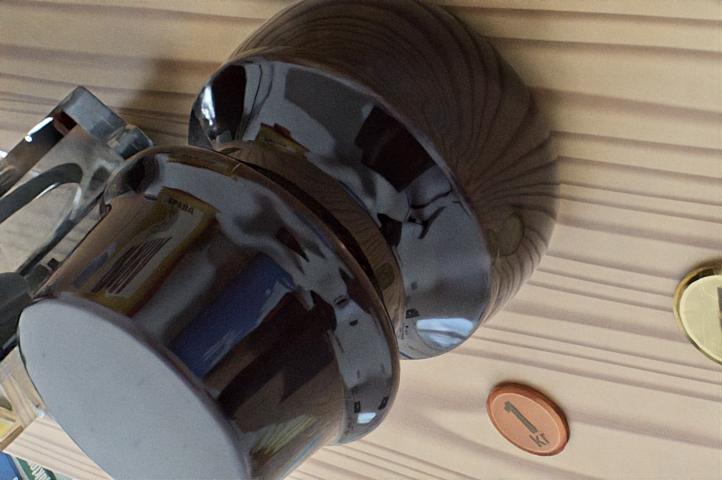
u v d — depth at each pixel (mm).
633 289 221
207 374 161
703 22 181
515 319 244
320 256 171
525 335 245
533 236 203
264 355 166
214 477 172
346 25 194
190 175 175
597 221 216
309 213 172
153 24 250
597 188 212
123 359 166
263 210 171
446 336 207
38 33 274
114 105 275
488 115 192
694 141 195
